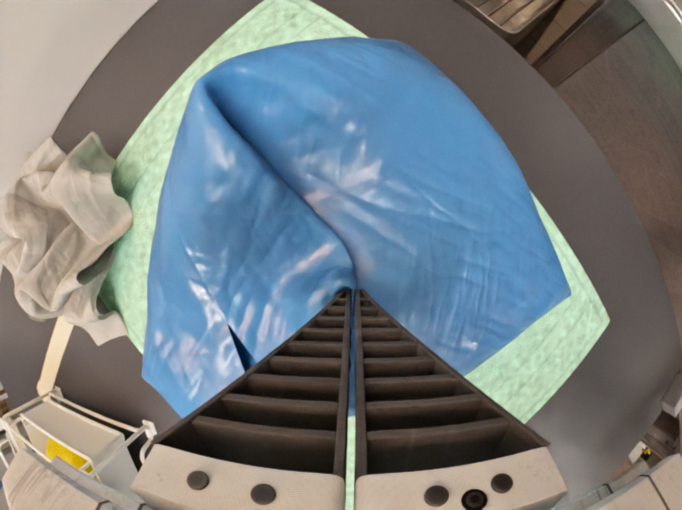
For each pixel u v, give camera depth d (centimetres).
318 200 15.1
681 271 25.3
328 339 10.1
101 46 21.8
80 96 24.1
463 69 21.5
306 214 13.7
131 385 25.4
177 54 23.0
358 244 15.3
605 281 21.6
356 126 13.6
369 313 11.9
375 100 13.3
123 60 23.4
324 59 11.9
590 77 23.5
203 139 10.5
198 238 12.4
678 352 20.7
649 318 21.2
